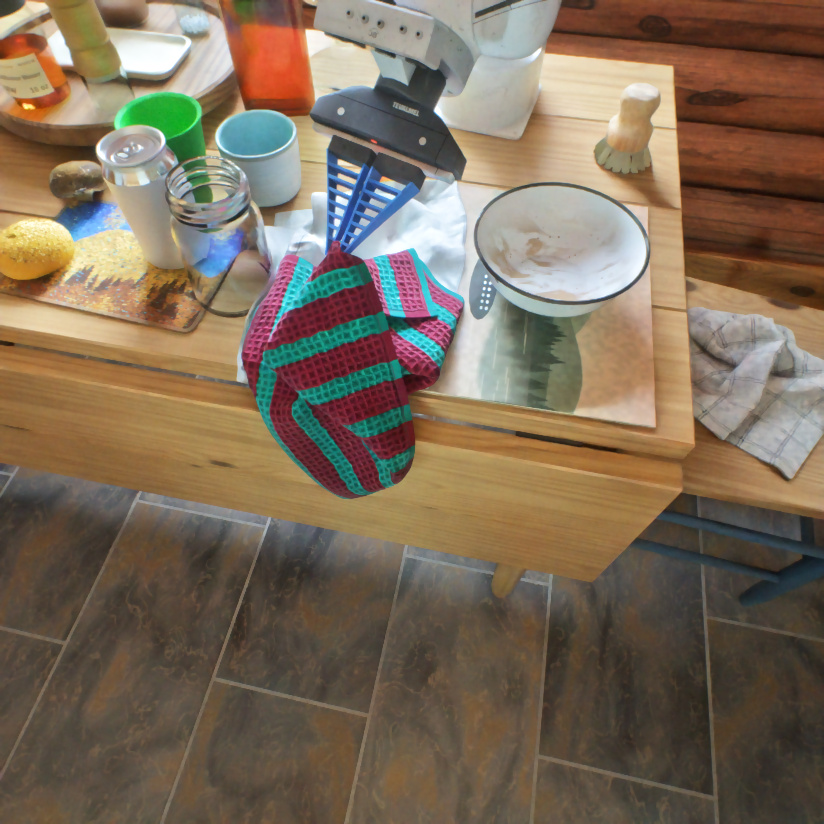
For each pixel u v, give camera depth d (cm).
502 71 66.3
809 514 78.7
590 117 74.3
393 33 37.1
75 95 70.6
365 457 54.8
